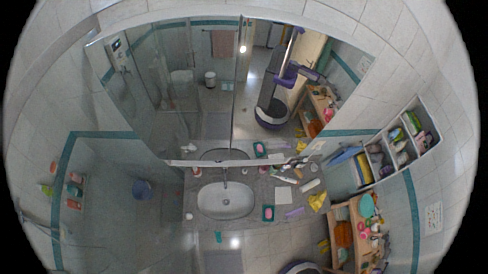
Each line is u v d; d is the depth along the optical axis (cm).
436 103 35.3
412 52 26.8
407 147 69.6
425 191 40.0
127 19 21.4
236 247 133.7
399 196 70.0
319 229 148.1
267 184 101.8
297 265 107.6
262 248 134.5
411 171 62.1
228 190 110.9
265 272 115.4
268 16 20.2
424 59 25.7
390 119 75.5
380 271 33.8
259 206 92.0
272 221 84.4
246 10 21.8
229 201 106.1
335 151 113.1
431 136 40.3
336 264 99.4
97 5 15.1
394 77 41.8
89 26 16.4
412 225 41.2
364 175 105.5
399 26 20.8
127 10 21.0
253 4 26.5
